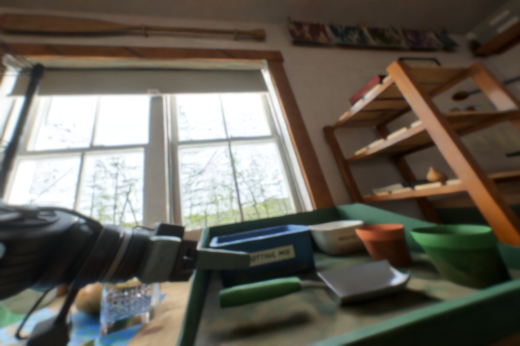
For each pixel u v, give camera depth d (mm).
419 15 1263
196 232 686
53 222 148
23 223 130
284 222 603
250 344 189
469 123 533
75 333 270
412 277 282
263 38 1097
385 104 692
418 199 760
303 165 763
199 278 289
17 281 132
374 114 763
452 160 399
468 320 156
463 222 676
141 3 964
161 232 208
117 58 856
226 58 950
